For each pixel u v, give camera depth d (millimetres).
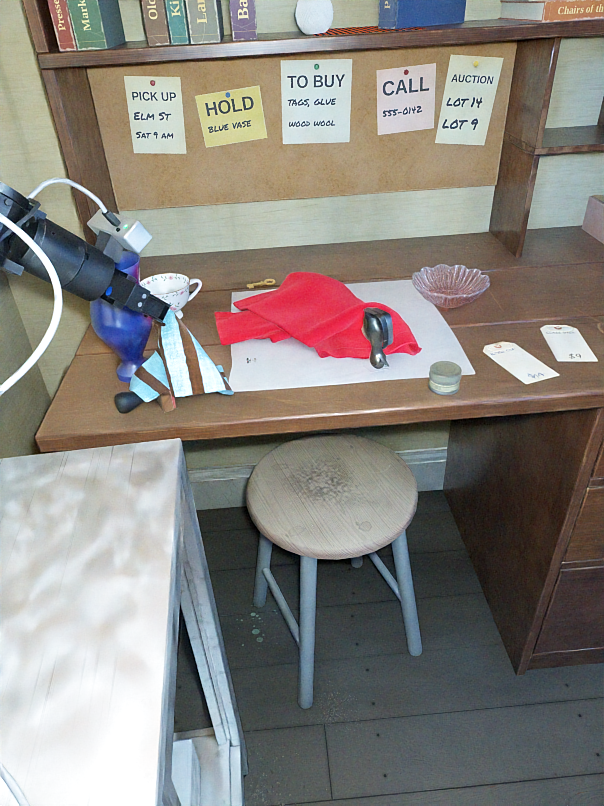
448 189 1208
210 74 1046
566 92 1117
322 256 1190
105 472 620
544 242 1194
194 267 1175
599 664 1238
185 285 990
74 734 399
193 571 738
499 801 1040
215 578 1470
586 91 1118
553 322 915
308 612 1056
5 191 532
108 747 390
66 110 908
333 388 793
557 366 811
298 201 1200
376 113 1102
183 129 1095
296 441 1181
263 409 761
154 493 590
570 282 1032
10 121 1080
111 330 764
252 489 1073
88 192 592
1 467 636
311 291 963
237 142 1114
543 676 1222
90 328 976
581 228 1250
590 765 1080
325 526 986
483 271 1095
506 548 1223
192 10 840
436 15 936
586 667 1234
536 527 1065
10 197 536
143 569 512
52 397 1433
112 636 459
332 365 838
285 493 1056
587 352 834
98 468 626
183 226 1214
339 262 1159
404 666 1255
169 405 758
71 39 866
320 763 1105
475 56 1059
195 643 825
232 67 1042
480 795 1049
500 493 1232
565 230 1245
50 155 1118
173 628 496
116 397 750
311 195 1182
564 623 1125
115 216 617
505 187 1154
